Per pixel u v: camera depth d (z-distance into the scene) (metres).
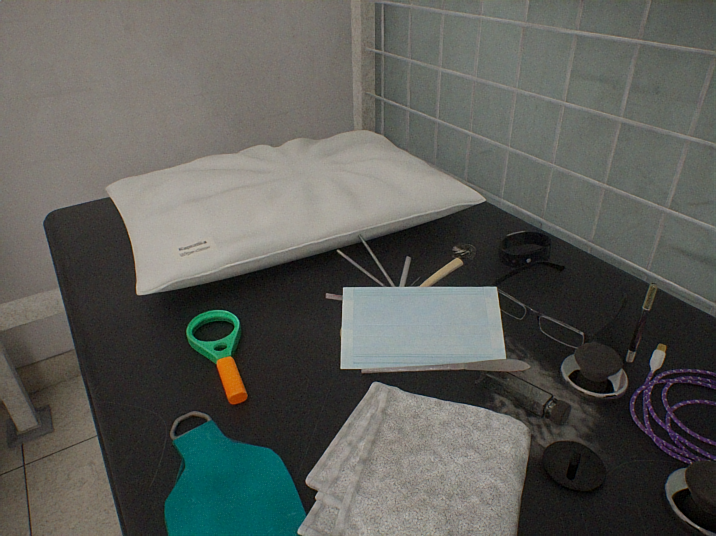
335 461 0.464
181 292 0.700
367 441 0.472
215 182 0.756
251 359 0.588
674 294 0.834
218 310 0.643
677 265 0.816
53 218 0.895
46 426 1.228
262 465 0.466
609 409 0.519
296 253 0.711
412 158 0.878
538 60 0.920
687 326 0.618
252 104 1.308
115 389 0.555
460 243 0.792
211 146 1.301
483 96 1.055
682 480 0.440
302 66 1.331
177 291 0.702
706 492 0.406
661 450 0.478
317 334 0.621
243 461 0.469
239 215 0.700
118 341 0.619
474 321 0.590
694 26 0.699
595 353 0.532
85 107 1.123
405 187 0.789
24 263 1.199
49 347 1.316
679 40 0.719
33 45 1.031
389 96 1.328
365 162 0.831
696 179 0.754
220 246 0.669
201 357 0.592
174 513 0.429
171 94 1.200
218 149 1.314
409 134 1.303
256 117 1.328
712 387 0.535
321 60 1.350
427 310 0.597
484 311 0.596
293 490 0.439
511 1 0.931
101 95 1.129
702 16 0.687
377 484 0.436
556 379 0.554
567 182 0.944
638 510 0.431
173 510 0.431
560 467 0.456
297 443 0.491
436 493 0.428
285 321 0.643
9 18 0.994
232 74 1.250
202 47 1.190
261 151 0.861
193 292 0.699
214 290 0.702
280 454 0.482
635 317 0.634
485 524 0.401
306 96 1.373
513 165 1.042
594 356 0.528
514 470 0.443
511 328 0.624
